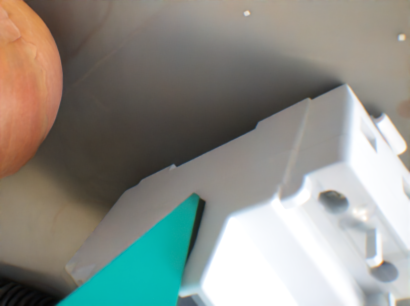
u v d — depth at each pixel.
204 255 0.084
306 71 0.123
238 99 0.136
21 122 0.117
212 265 0.081
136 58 0.147
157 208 0.125
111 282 0.071
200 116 0.144
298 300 0.093
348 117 0.101
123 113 0.158
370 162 0.094
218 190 0.107
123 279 0.073
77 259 0.136
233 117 0.139
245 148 0.121
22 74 0.115
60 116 0.173
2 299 0.217
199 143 0.149
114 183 0.174
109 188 0.177
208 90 0.139
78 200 0.188
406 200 0.099
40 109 0.123
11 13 0.121
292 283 0.092
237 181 0.105
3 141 0.115
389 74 0.114
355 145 0.092
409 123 0.116
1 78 0.110
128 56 0.148
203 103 0.142
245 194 0.096
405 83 0.113
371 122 0.114
